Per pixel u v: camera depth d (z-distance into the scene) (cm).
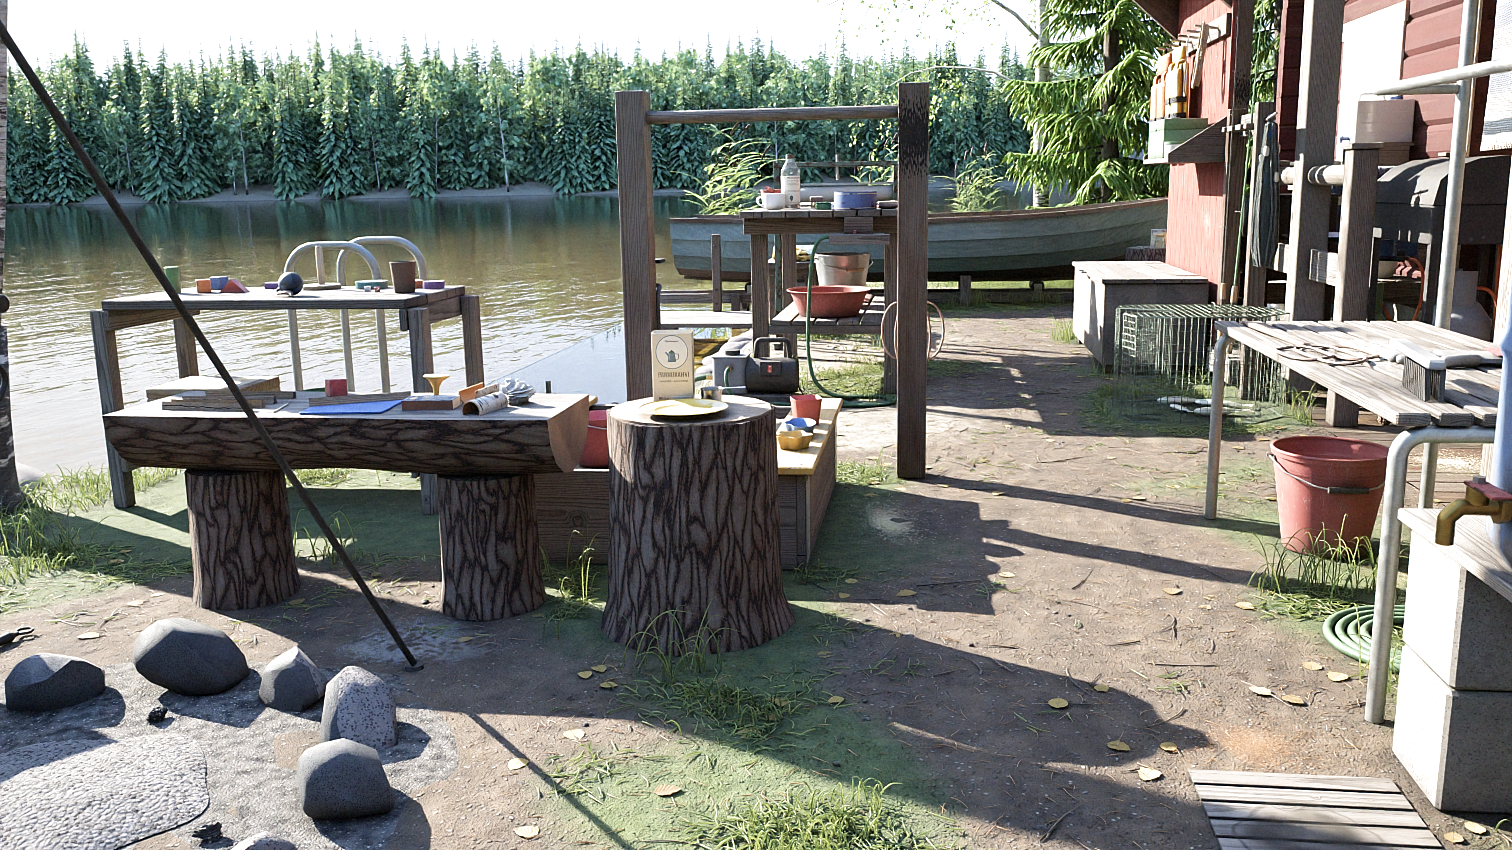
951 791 186.2
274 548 276.4
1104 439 433.8
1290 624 252.9
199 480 268.6
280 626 261.4
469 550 261.9
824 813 173.9
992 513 340.9
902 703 218.0
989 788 186.6
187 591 285.9
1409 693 187.5
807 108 367.4
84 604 278.2
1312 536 295.3
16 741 207.7
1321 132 479.5
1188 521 330.4
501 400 262.2
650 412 241.7
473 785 189.9
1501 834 170.7
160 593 284.1
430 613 269.0
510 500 262.4
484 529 260.7
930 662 236.9
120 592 286.4
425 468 261.0
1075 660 235.4
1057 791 185.4
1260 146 484.8
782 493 290.1
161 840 175.0
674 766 196.0
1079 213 868.2
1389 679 216.9
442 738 206.6
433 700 222.0
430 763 197.5
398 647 248.9
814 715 213.8
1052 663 234.4
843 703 218.5
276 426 257.6
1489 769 174.2
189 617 268.3
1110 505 346.5
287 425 257.3
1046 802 182.3
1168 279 561.7
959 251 878.1
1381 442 421.1
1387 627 202.5
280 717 215.7
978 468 395.1
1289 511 299.0
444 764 197.1
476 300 376.8
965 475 386.6
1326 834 170.6
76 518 351.8
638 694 224.2
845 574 290.5
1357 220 432.7
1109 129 1140.4
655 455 238.1
